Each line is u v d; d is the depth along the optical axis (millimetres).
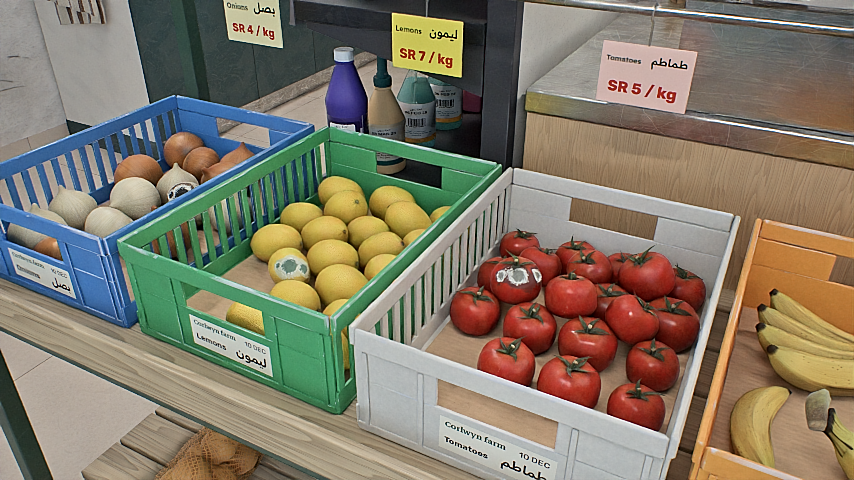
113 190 977
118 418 1640
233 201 889
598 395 671
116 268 773
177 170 1039
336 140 1038
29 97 2887
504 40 940
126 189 968
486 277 834
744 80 837
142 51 2629
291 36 3383
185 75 1186
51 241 858
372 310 641
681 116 874
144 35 2617
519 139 1058
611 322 730
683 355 762
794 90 816
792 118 831
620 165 947
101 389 1725
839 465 631
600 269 812
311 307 783
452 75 954
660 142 906
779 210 874
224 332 724
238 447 1178
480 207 834
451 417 609
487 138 1023
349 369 740
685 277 818
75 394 1709
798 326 731
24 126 2899
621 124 916
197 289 871
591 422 531
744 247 917
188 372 696
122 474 1200
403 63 983
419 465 640
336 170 1065
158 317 775
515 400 558
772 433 664
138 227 783
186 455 1098
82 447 1563
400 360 601
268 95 3416
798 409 692
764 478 484
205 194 842
